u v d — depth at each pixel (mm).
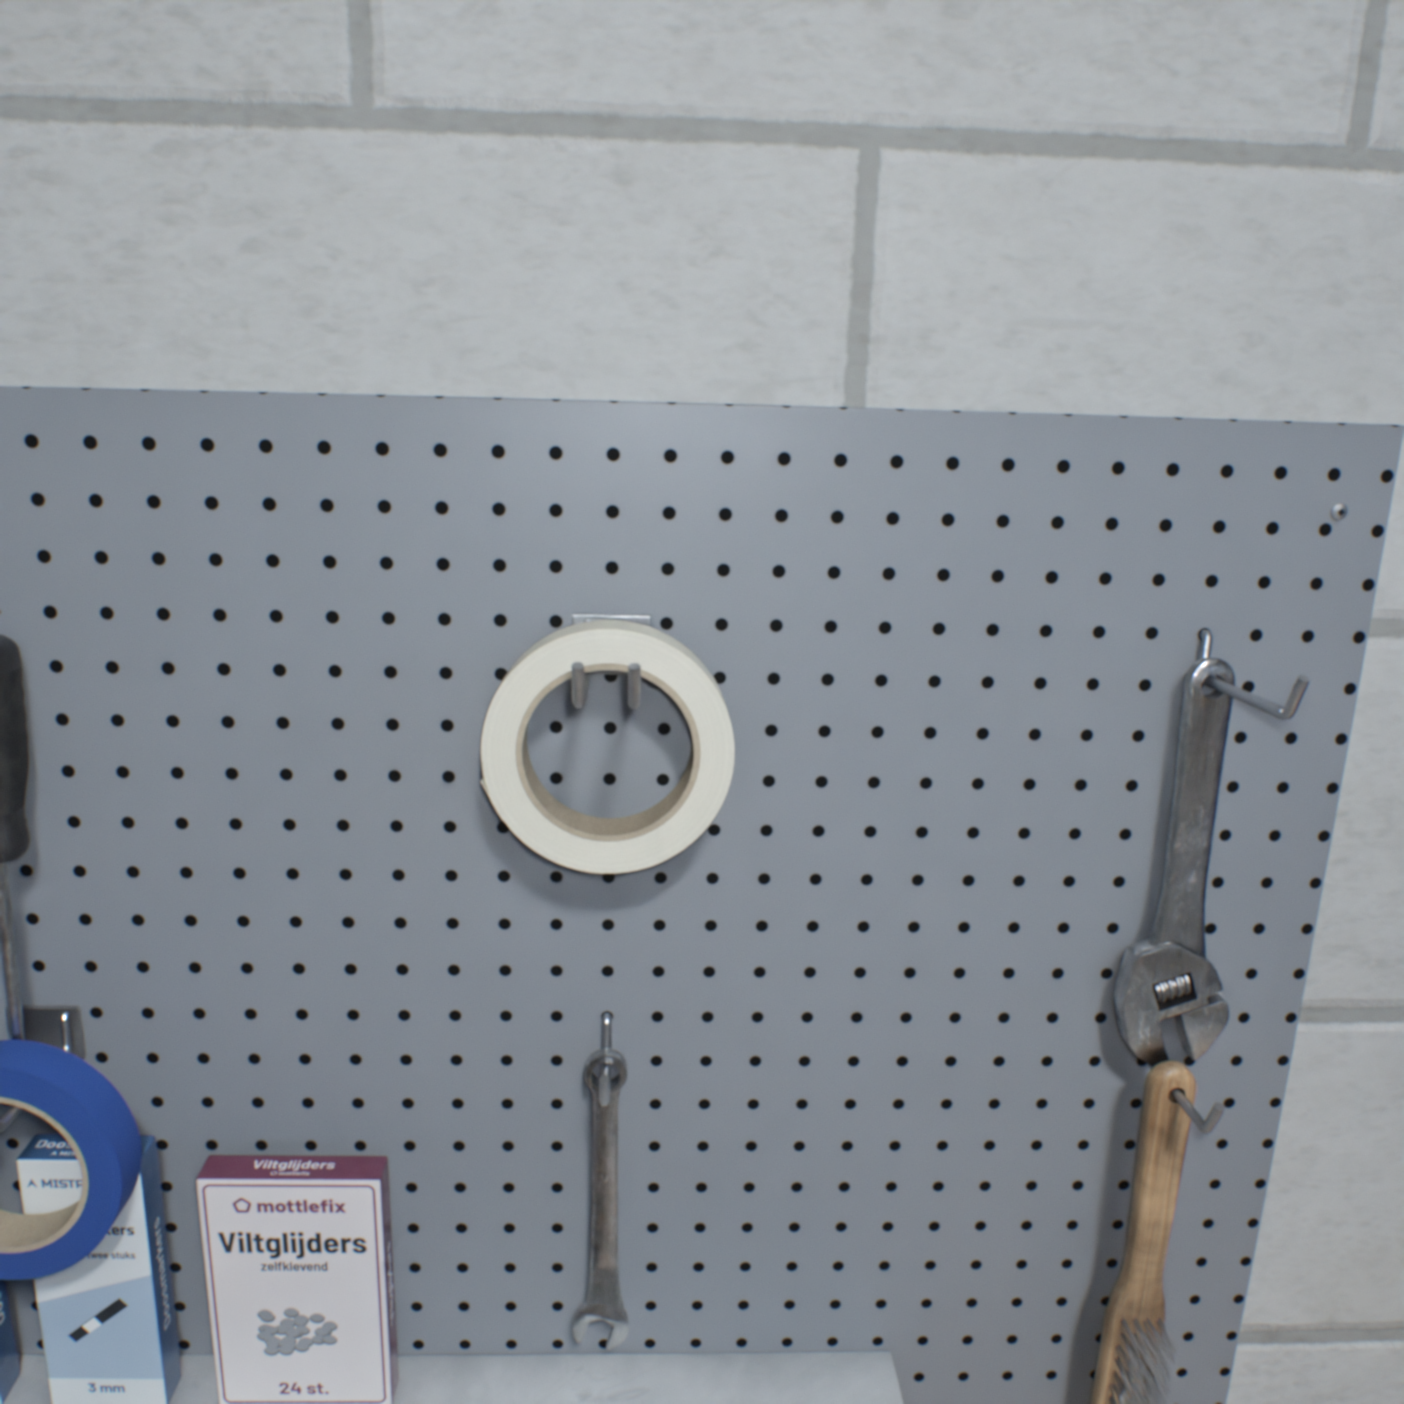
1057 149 553
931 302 569
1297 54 546
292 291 556
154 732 584
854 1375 682
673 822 566
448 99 537
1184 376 583
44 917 607
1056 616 587
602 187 550
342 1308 633
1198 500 575
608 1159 637
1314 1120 698
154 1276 625
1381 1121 700
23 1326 672
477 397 550
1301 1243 721
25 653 571
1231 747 609
